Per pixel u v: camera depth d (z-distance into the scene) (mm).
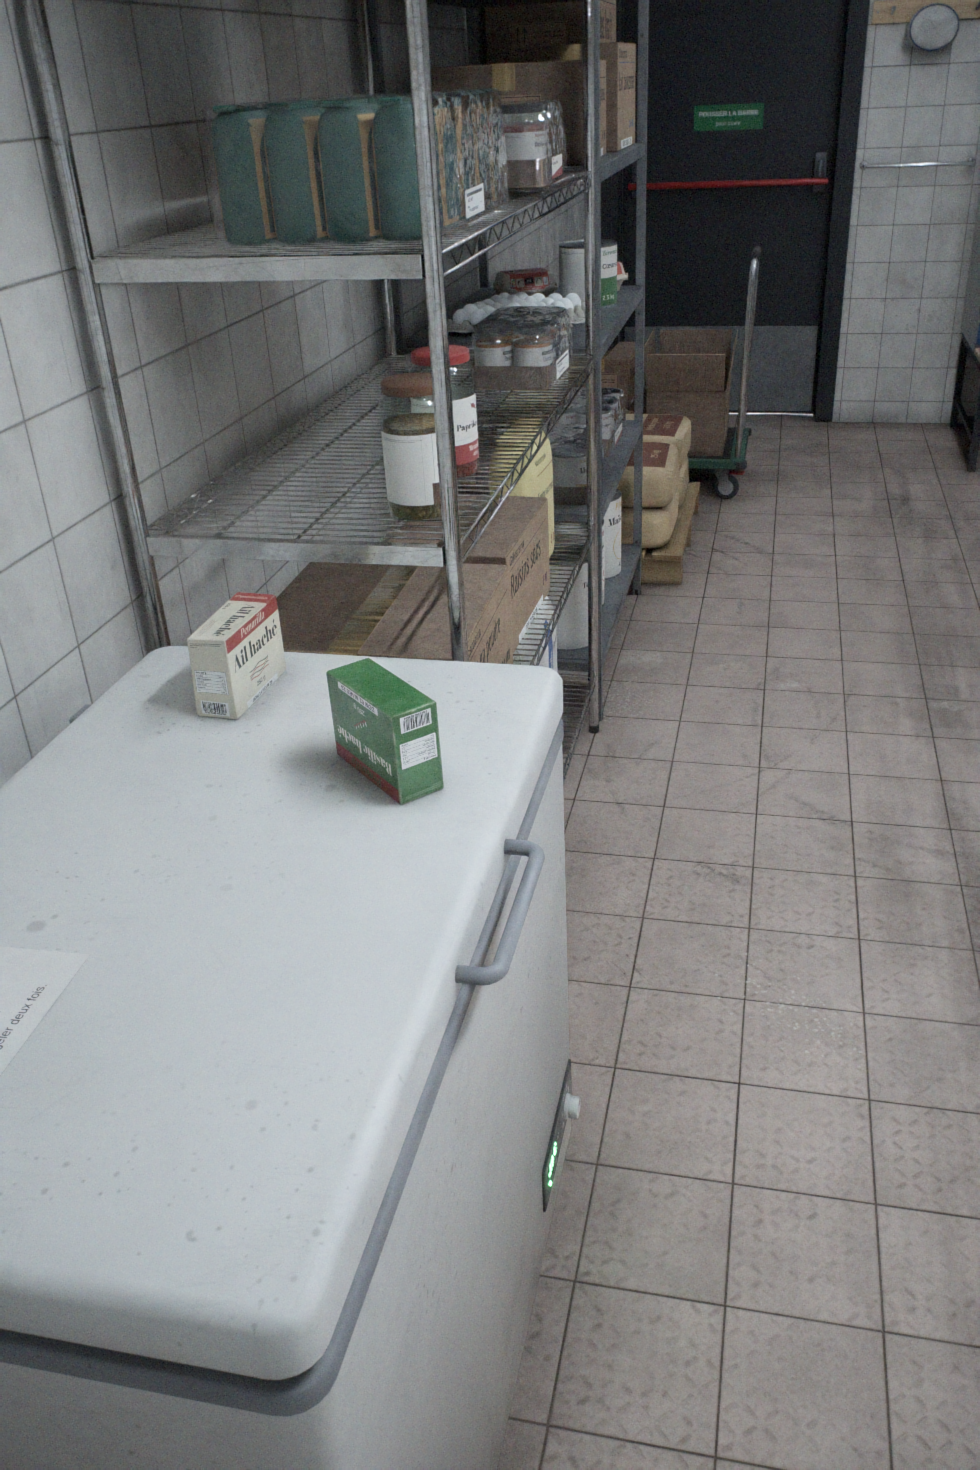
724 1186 1836
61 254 1518
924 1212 1779
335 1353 789
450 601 1638
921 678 3298
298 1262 767
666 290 5616
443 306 1451
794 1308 1652
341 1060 924
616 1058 2085
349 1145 850
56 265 1509
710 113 5222
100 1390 809
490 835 1191
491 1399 1367
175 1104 891
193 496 1862
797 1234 1755
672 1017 2166
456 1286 1145
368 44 2437
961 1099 1967
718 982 2243
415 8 1297
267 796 1271
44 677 1544
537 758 1368
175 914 1097
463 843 1177
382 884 1123
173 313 1805
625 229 5525
